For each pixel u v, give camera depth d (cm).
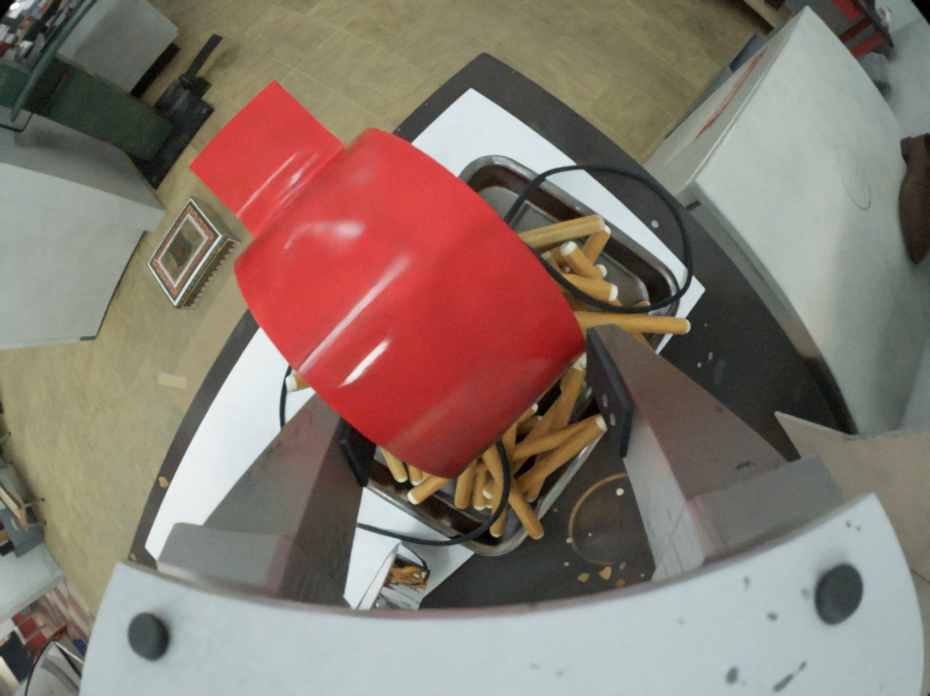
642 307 22.0
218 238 105.9
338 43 110.3
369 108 112.6
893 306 25.5
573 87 109.7
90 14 40.2
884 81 31.4
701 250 26.5
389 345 7.3
